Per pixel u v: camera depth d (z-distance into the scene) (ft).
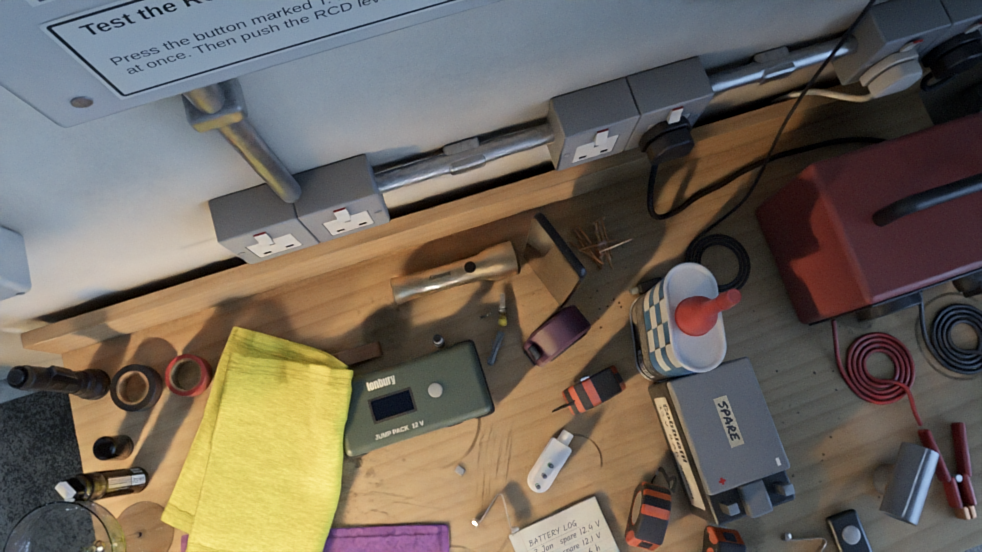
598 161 2.559
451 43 1.598
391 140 1.998
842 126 2.832
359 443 2.462
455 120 2.003
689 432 2.240
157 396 2.581
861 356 2.615
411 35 1.515
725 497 2.243
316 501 2.476
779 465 2.216
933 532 2.494
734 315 2.667
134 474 2.446
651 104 2.047
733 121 2.591
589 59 1.893
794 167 2.795
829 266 2.291
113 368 2.631
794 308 2.622
